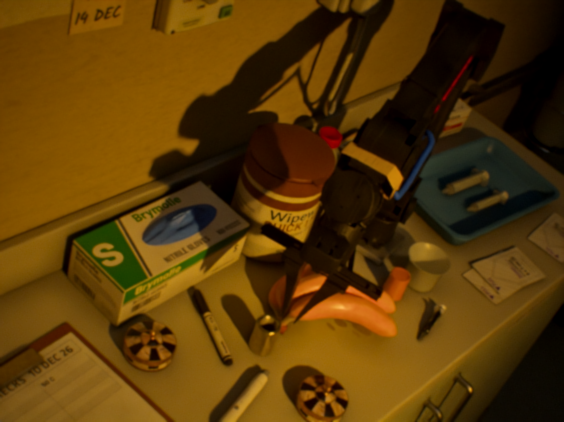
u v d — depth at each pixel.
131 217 1.257
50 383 1.110
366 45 1.517
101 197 1.247
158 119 1.223
